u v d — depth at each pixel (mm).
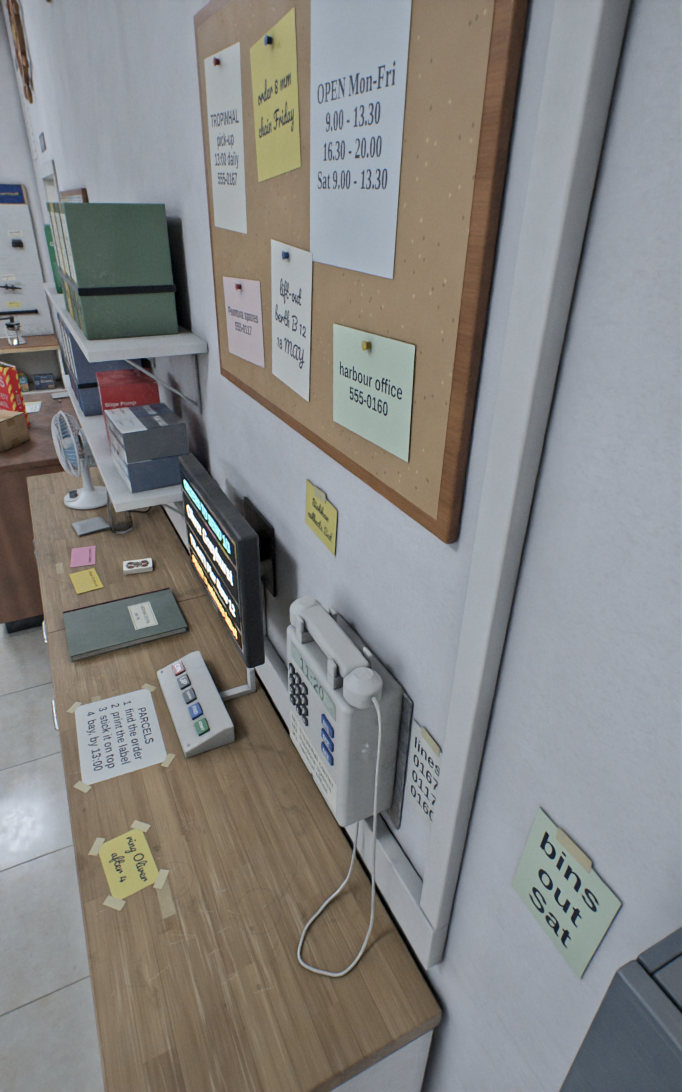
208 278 1215
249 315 994
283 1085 804
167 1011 877
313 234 733
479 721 627
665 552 408
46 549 2041
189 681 1418
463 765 657
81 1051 1570
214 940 962
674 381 378
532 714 573
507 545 520
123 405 1603
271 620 1318
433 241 534
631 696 460
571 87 371
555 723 546
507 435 486
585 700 505
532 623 546
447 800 706
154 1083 805
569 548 486
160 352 1280
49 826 2136
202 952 946
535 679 558
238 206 939
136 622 1656
